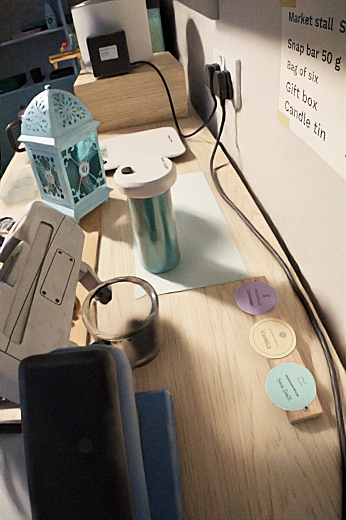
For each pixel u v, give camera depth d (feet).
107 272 1.401
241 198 1.667
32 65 6.094
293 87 1.045
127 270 1.394
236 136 1.916
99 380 0.399
